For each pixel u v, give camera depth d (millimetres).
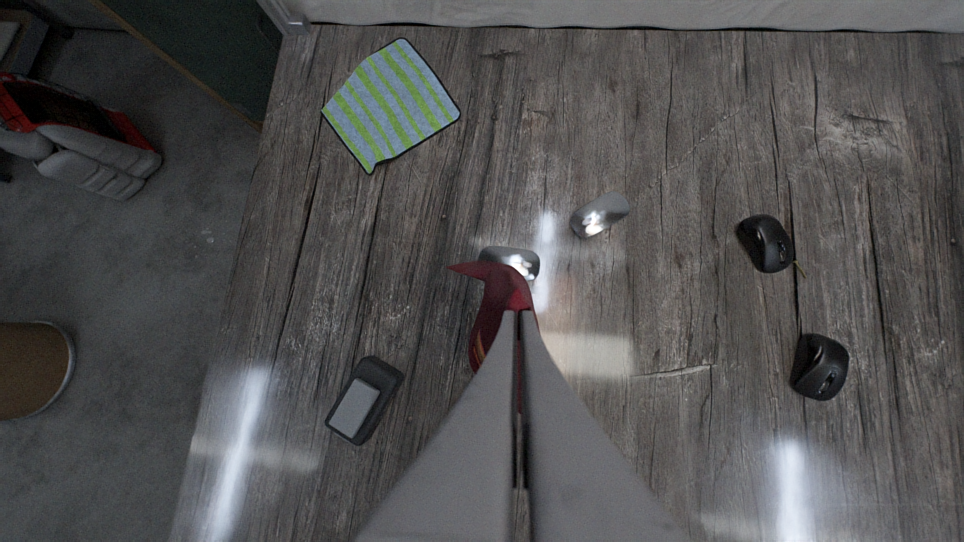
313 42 656
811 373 470
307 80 639
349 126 612
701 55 612
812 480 469
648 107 596
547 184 575
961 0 548
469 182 582
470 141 598
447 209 574
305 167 602
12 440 1324
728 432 486
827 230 538
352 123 613
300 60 649
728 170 566
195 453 513
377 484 493
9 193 1548
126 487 1270
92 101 1445
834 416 484
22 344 1250
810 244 535
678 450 484
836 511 461
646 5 591
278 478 500
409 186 586
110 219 1499
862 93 583
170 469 1276
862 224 537
